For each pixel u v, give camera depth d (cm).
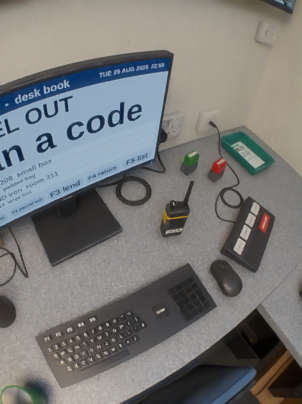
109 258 61.9
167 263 63.2
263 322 123.4
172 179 81.8
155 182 80.0
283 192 85.9
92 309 53.0
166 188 79.0
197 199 77.8
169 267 62.5
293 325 54.2
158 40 53.9
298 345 50.3
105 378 43.1
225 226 72.7
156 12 46.5
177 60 62.4
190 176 83.8
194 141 96.5
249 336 132.1
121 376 43.9
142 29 49.0
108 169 58.9
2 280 52.7
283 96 86.0
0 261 55.8
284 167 95.8
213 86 79.2
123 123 51.0
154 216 71.8
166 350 49.1
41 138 40.6
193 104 81.1
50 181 49.6
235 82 83.8
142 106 50.5
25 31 34.1
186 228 70.6
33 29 34.8
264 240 68.2
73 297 54.1
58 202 55.8
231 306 57.3
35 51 39.1
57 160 46.9
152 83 47.1
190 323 52.6
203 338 51.6
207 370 63.1
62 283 55.8
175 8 47.7
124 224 68.9
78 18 38.6
